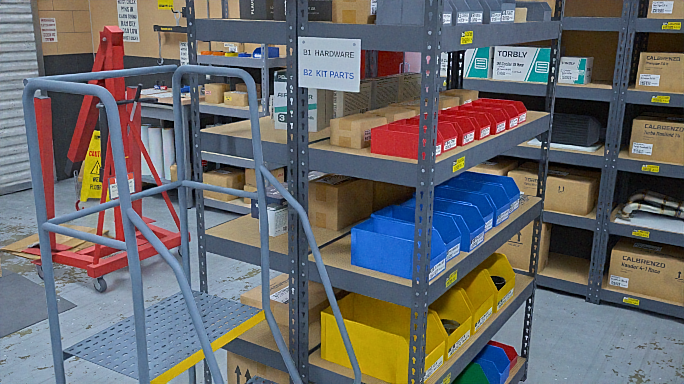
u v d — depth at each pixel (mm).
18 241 4887
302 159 2124
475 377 2813
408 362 2141
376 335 2189
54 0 6294
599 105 4218
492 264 2897
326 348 2325
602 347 3525
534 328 3720
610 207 3862
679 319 3857
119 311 3857
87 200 5993
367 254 2135
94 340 1966
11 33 5955
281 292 2711
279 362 2389
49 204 4207
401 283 2038
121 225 4361
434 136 1876
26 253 4671
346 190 2507
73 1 6460
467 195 2580
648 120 3712
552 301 4065
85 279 4294
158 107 5649
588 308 3978
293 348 2332
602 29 3673
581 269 4290
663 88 3663
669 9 3537
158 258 4660
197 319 1574
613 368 3322
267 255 2124
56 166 6591
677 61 3597
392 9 1898
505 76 4124
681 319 3857
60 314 3812
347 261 2207
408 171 1924
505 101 2671
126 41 6443
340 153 2039
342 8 2027
